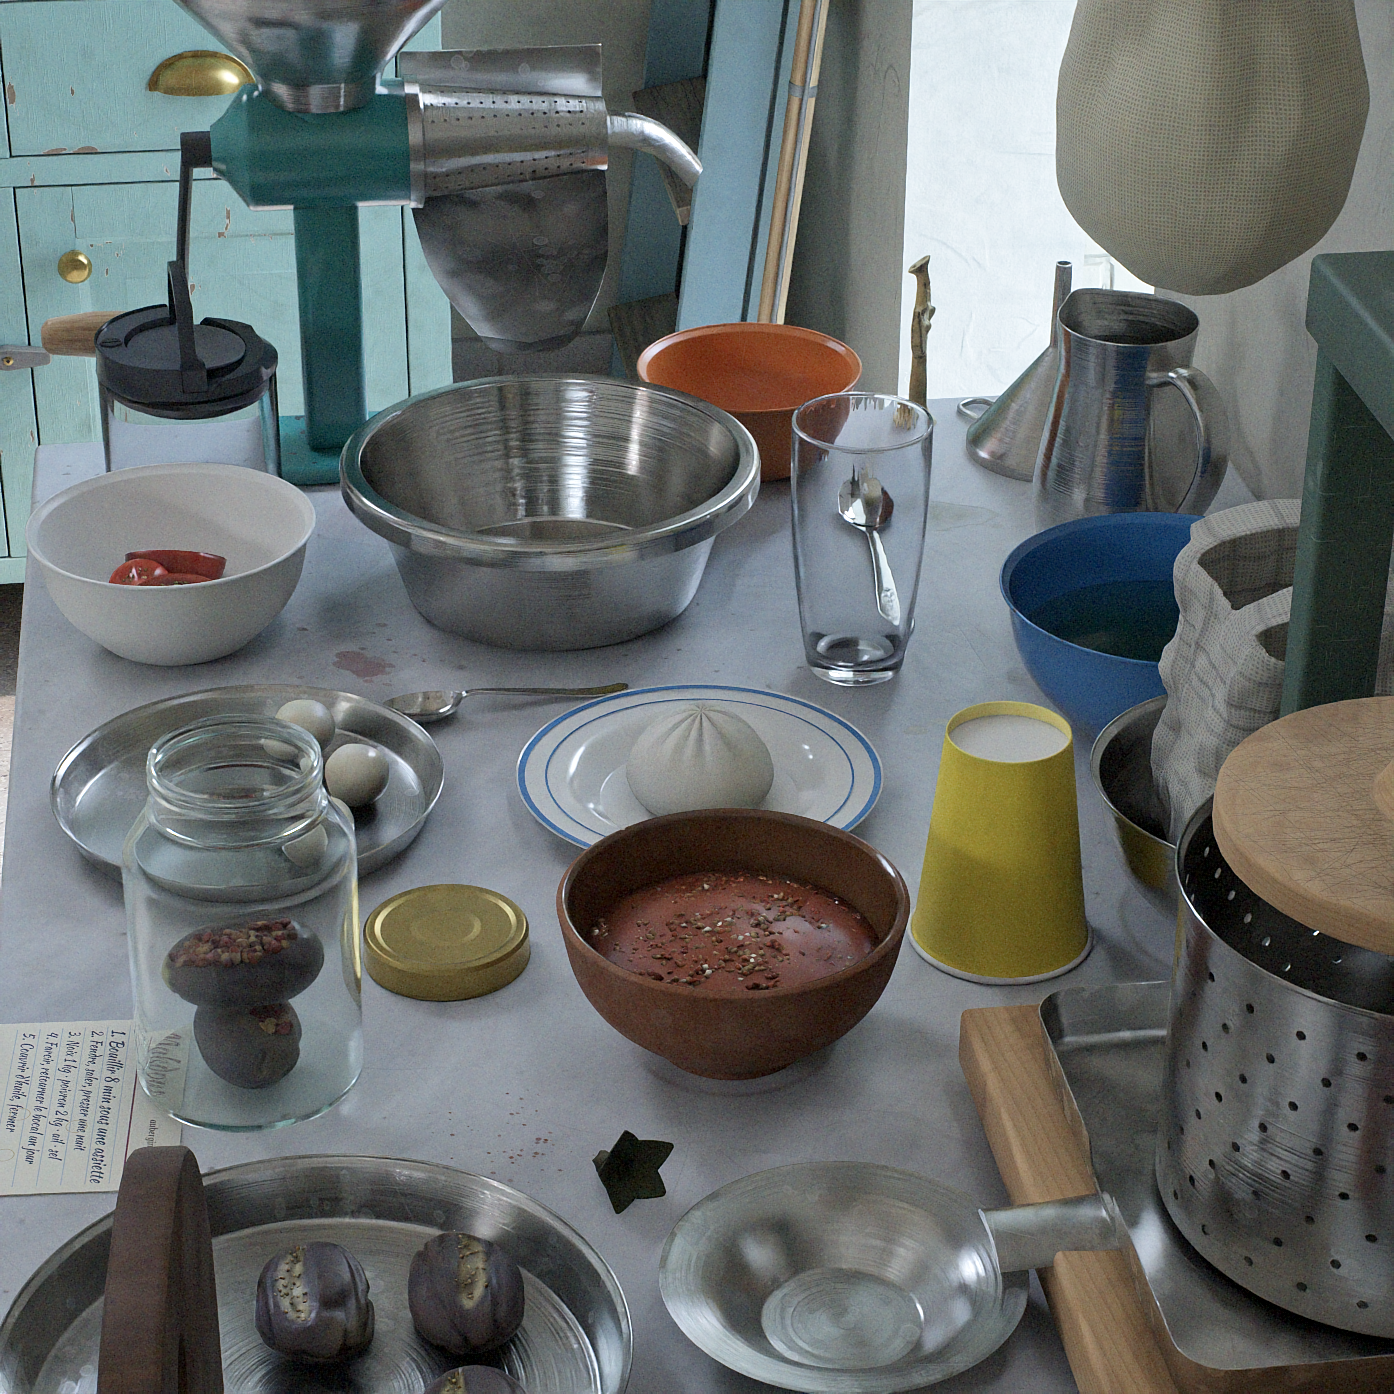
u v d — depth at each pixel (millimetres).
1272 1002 1235
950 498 2041
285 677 1833
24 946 1594
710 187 3377
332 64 1909
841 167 3513
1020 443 2066
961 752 1539
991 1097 1426
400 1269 1377
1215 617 1537
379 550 1972
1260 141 1564
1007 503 2035
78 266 3305
